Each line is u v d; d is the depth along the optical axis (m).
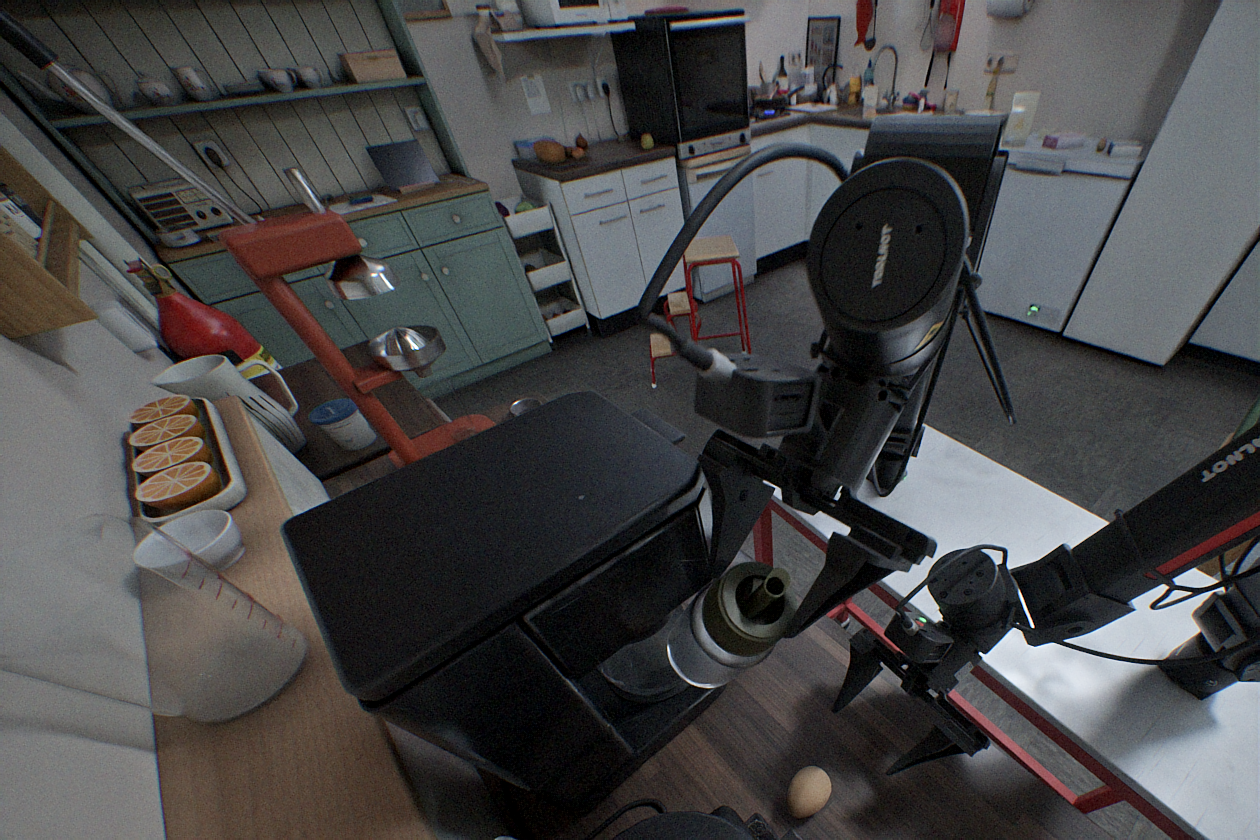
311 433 0.983
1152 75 2.442
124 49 1.756
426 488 0.319
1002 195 2.713
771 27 3.284
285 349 2.213
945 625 0.465
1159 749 0.501
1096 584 0.380
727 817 0.342
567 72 2.672
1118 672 0.558
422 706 0.259
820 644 0.615
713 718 0.558
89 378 0.711
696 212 0.154
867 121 3.018
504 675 0.290
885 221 0.174
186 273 1.896
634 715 0.523
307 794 0.349
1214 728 0.512
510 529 0.291
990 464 0.807
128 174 1.903
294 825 0.336
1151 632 0.590
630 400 2.689
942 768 0.512
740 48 2.680
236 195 2.113
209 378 0.800
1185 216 2.220
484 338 2.760
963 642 0.443
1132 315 2.573
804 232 3.797
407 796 0.346
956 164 0.212
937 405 2.527
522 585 0.264
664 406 2.634
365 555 0.282
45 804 0.289
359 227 2.158
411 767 0.397
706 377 0.184
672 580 0.359
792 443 0.257
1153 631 0.591
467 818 0.423
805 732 0.543
